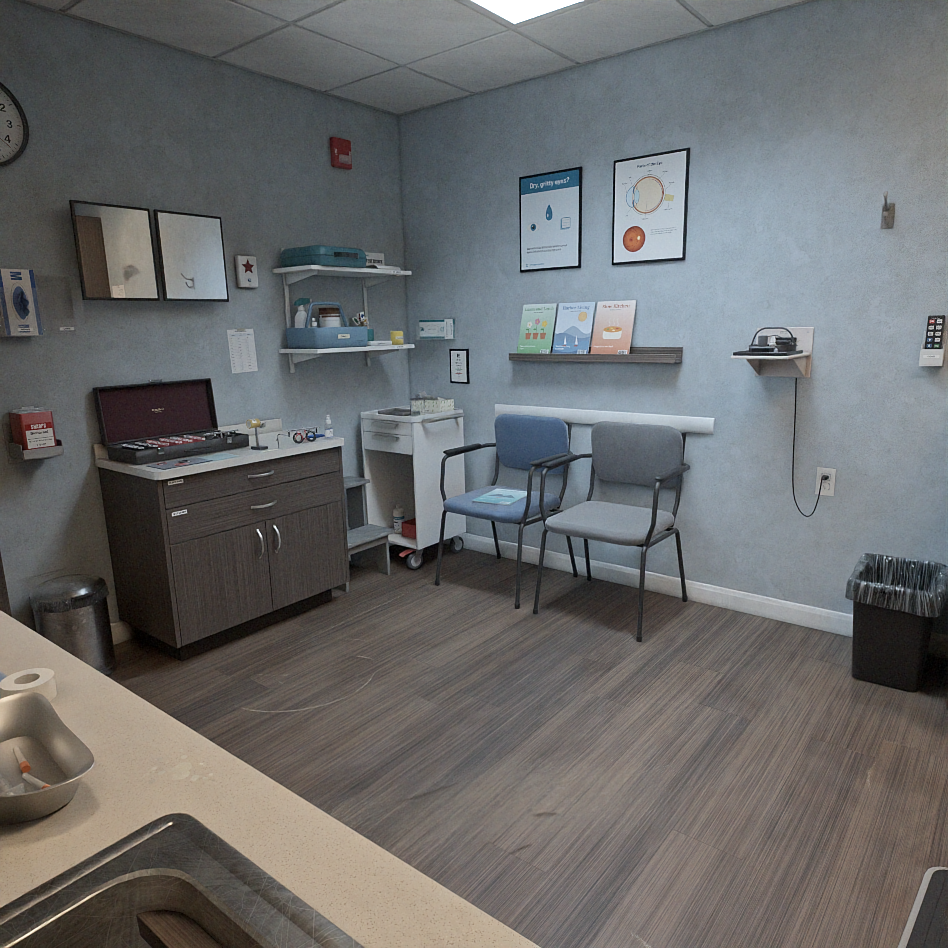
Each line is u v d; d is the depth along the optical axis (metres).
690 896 1.620
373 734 2.289
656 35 2.884
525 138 3.438
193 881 0.521
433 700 2.488
